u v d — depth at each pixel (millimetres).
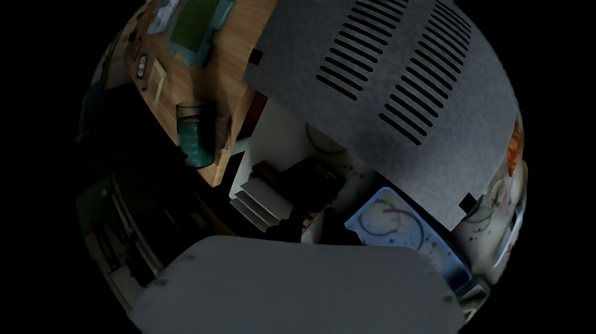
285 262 68
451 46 112
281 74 189
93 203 1247
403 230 353
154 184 1723
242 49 381
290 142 418
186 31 422
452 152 137
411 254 76
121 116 2456
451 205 148
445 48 117
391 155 165
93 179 1230
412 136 159
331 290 51
